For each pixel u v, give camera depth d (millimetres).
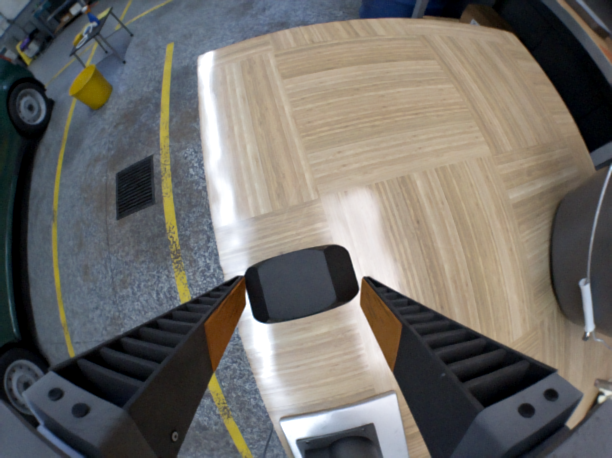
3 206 788
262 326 262
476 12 684
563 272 214
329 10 1284
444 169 288
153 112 1165
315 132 303
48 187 1135
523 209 274
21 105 890
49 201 1110
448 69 323
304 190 289
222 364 906
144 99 1194
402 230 276
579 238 185
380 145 297
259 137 305
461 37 343
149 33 1370
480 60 330
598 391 182
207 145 307
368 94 313
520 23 638
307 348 255
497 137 296
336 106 310
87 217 1062
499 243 267
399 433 218
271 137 304
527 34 641
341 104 310
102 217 1056
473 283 260
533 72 329
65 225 1063
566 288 207
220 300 99
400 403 236
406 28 345
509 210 275
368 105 309
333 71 323
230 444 820
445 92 313
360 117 306
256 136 305
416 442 221
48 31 1627
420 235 274
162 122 1143
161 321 73
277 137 304
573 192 223
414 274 266
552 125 301
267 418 852
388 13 1044
